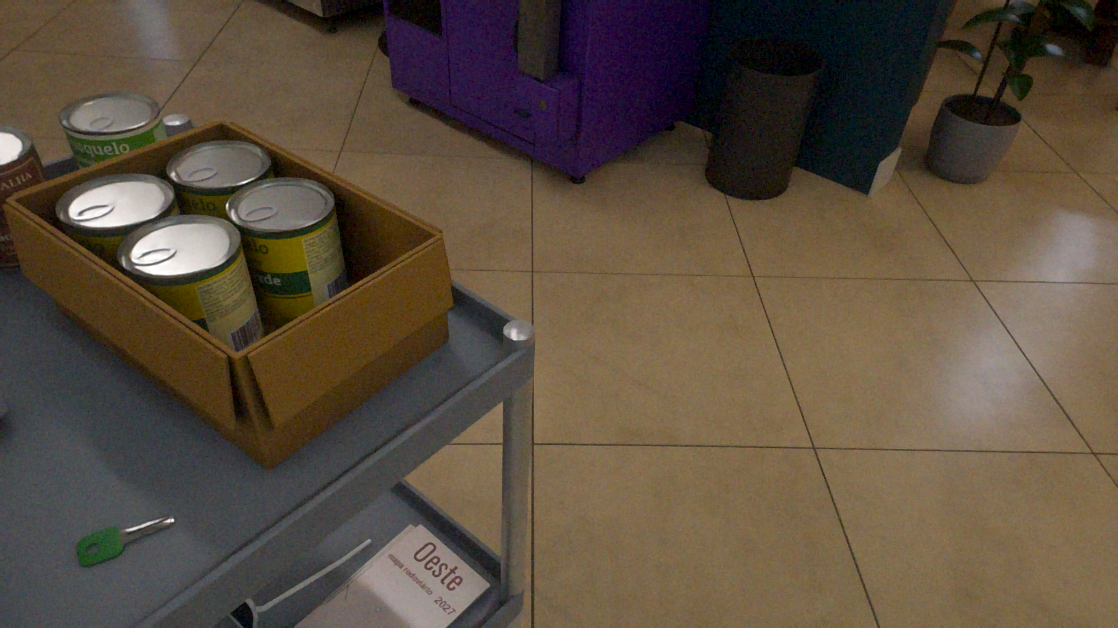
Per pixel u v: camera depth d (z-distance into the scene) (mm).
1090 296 2189
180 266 542
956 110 2573
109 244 572
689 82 2674
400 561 875
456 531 903
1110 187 2647
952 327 2054
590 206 2391
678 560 1485
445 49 2520
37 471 528
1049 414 1839
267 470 537
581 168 2395
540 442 1677
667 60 2498
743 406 1794
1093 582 1514
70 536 493
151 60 2934
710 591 1443
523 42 2176
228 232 575
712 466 1658
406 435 537
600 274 2136
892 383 1883
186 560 485
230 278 556
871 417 1795
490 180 2468
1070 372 1951
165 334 501
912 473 1680
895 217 2438
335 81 2910
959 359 1962
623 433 1710
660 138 2743
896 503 1619
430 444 563
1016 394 1882
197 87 2800
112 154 687
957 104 2610
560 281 2102
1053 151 2819
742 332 1988
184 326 487
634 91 2430
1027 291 2189
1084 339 2049
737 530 1544
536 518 1535
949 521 1595
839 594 1456
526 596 1413
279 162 655
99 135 674
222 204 621
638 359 1890
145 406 574
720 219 2377
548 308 2014
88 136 675
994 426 1799
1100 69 3393
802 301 2098
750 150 2361
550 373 1836
